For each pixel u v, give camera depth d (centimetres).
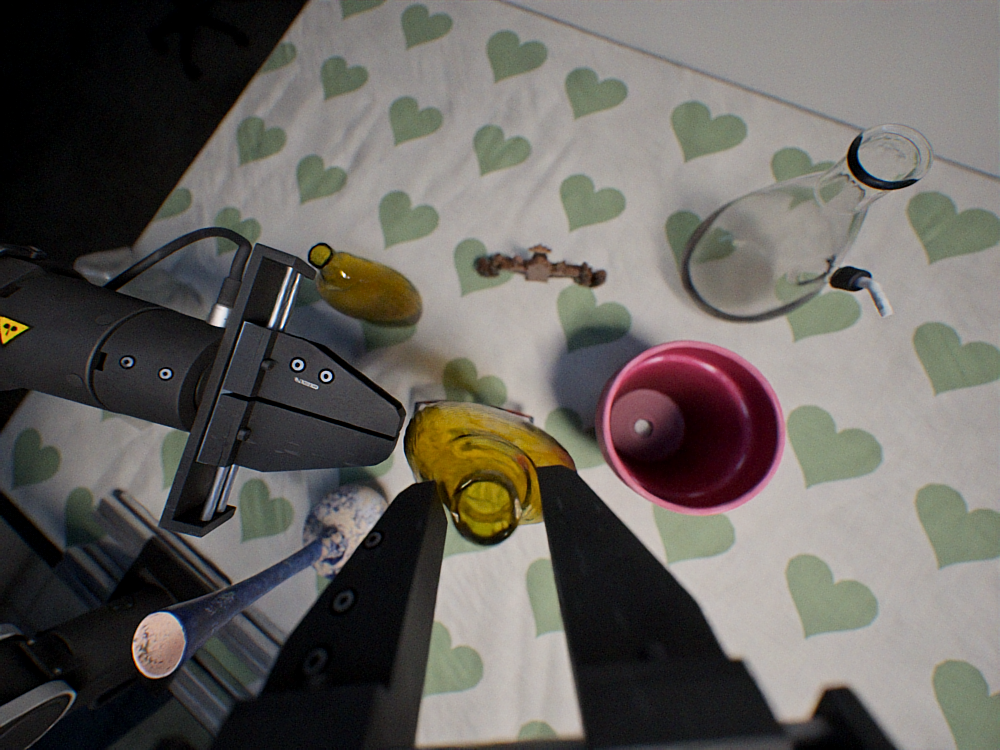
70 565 42.9
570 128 46.2
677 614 8.2
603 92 46.4
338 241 48.3
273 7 179.9
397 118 50.1
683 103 44.6
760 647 34.8
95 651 32.2
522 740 7.0
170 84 181.4
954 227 38.2
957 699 32.1
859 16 33.7
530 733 36.3
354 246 47.9
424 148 48.8
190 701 38.5
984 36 30.8
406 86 50.8
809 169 41.2
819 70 38.7
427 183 47.8
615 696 6.5
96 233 172.8
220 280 50.0
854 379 37.2
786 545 35.8
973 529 33.9
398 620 9.1
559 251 43.8
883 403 36.5
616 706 6.3
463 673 38.0
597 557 9.8
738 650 35.0
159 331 15.5
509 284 44.1
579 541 10.3
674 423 37.8
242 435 16.2
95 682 33.0
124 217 172.0
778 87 42.0
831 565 35.0
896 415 36.2
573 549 10.1
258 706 7.3
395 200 48.1
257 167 52.2
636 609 8.4
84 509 47.3
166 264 51.7
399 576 10.3
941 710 32.2
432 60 50.8
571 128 46.2
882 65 35.7
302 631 9.3
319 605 9.9
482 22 50.7
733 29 39.6
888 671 33.1
